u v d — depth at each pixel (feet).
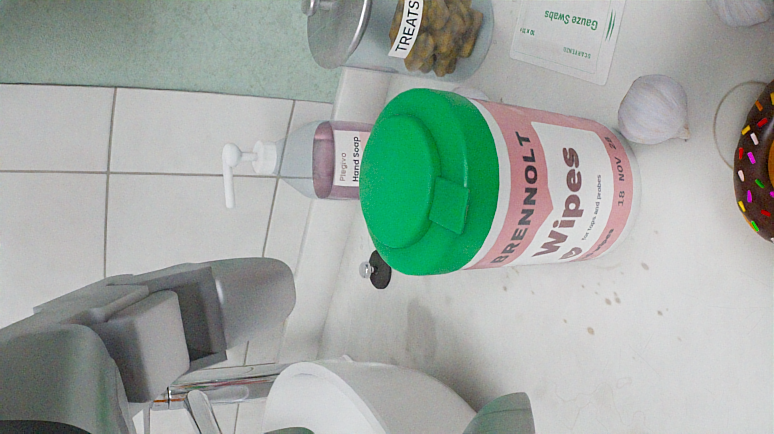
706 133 1.090
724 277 1.050
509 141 1.036
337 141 1.911
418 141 1.013
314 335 2.679
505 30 1.642
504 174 1.011
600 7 1.301
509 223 1.040
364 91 2.164
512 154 1.028
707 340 1.077
